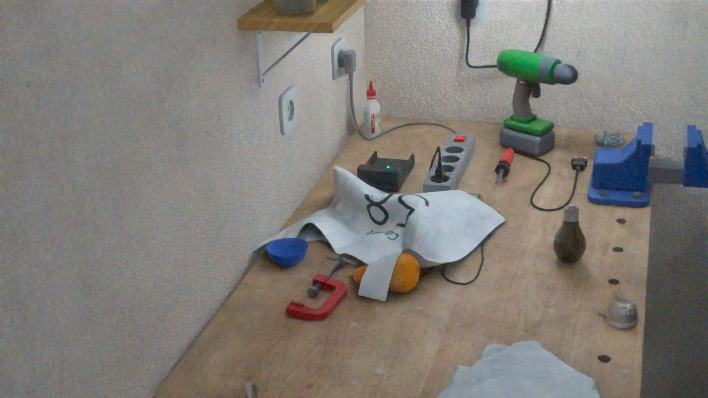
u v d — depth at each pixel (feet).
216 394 4.963
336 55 7.490
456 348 5.247
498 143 7.732
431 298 5.707
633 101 7.893
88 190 4.340
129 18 4.557
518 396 4.805
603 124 8.032
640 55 7.735
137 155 4.734
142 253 4.862
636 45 7.713
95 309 4.479
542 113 8.133
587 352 5.171
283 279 5.964
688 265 8.315
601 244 6.210
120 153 4.579
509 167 7.315
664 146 7.969
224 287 5.874
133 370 4.872
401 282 5.655
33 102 3.898
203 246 5.541
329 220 6.430
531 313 5.526
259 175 6.264
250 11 5.851
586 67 7.886
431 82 8.284
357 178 6.659
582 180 7.066
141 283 4.878
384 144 7.798
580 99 8.001
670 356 8.694
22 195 3.879
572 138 7.768
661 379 8.807
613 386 4.903
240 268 6.088
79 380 4.397
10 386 3.907
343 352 5.252
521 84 7.365
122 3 4.486
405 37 8.189
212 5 5.396
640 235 6.297
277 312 5.632
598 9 7.682
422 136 7.918
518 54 7.348
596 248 6.166
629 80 7.835
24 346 3.975
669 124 7.888
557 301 5.629
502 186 7.025
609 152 6.879
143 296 4.909
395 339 5.344
